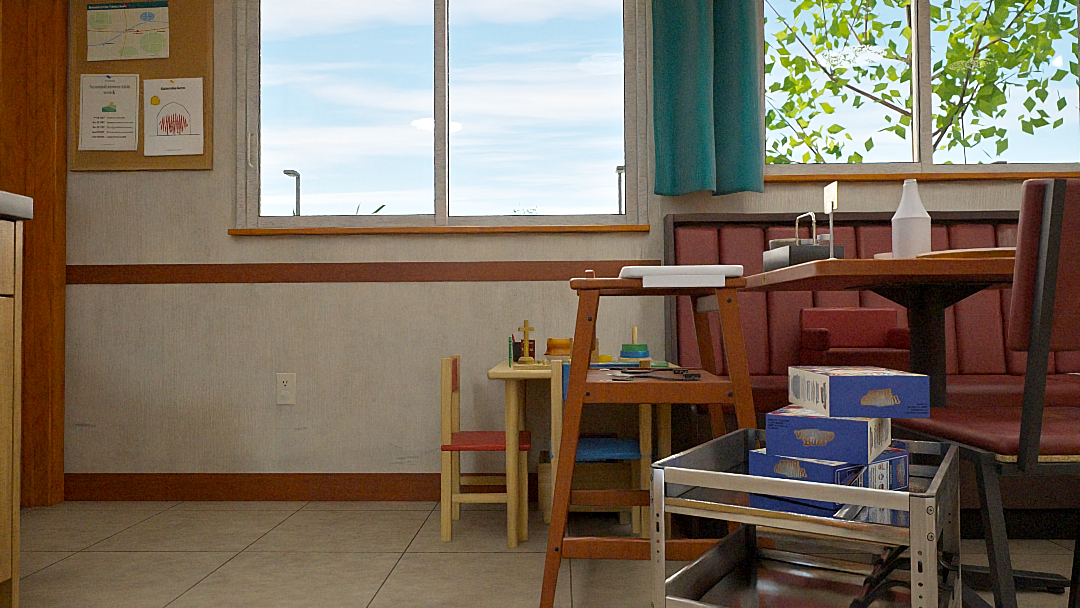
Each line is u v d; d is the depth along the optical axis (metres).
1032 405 1.113
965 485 2.112
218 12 2.715
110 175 2.714
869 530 0.885
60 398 2.663
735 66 2.522
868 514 0.997
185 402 2.687
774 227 2.553
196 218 2.701
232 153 2.712
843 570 1.293
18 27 2.596
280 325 2.683
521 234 2.665
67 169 2.719
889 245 2.529
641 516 2.016
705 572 1.196
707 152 2.473
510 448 2.109
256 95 2.756
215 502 2.656
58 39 2.665
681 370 1.766
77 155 2.707
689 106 2.520
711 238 2.550
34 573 1.911
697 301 1.886
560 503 1.500
